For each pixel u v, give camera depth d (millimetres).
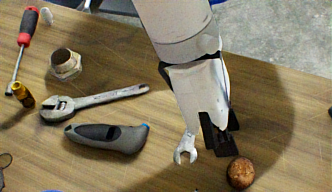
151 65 829
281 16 2034
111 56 860
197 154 702
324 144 676
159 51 469
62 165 732
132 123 758
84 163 727
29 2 1002
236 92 761
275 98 740
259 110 732
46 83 846
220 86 504
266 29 2002
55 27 937
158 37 449
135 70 828
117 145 707
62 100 796
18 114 812
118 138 711
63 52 842
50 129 780
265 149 688
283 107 727
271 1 2102
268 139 697
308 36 1937
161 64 492
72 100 796
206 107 490
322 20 1978
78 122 779
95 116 780
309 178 648
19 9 993
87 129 731
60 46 900
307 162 664
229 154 571
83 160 731
